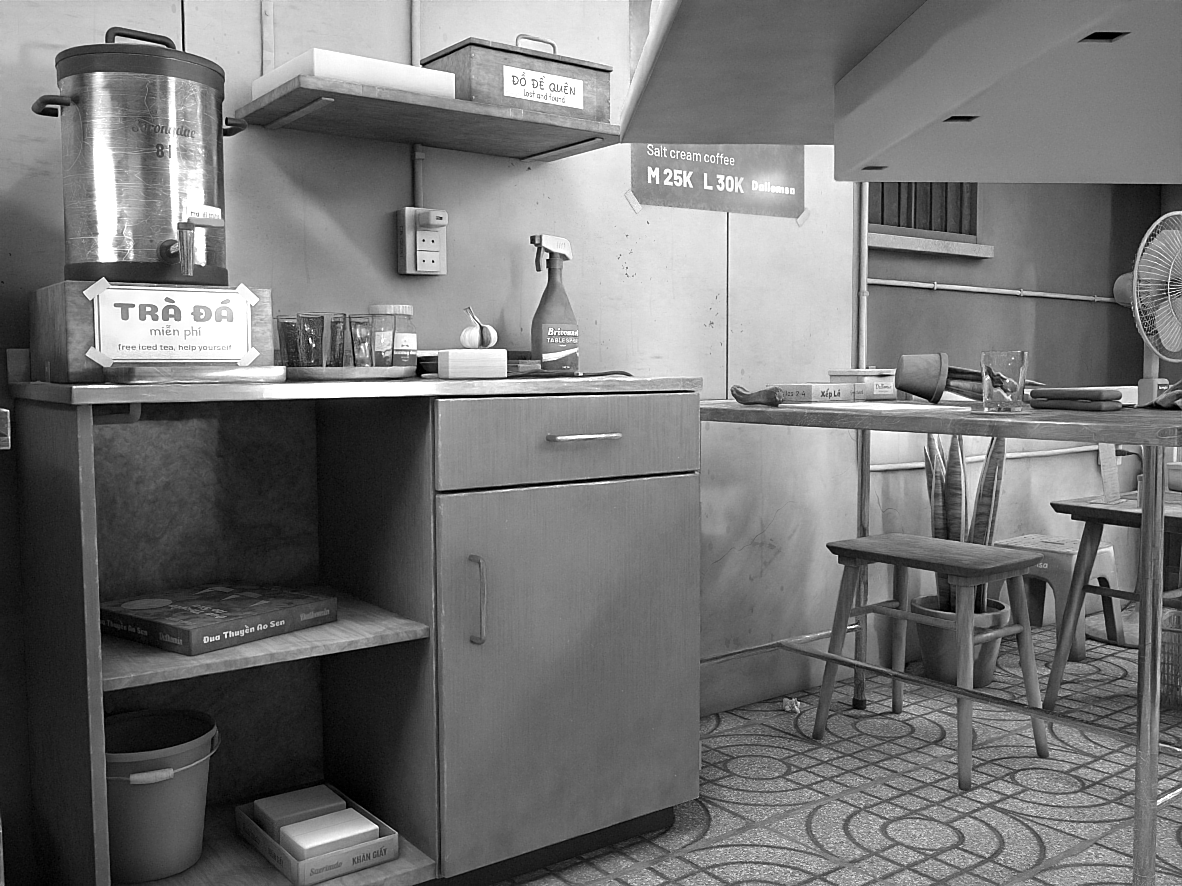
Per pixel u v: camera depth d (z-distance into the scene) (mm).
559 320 2093
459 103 1758
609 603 1762
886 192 4210
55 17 1656
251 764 1871
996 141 604
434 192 2057
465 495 1592
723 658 2306
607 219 2303
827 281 2721
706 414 2106
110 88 1474
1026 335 4846
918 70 576
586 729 1748
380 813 1767
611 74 2289
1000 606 2831
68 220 1520
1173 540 3882
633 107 807
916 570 2999
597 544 1741
